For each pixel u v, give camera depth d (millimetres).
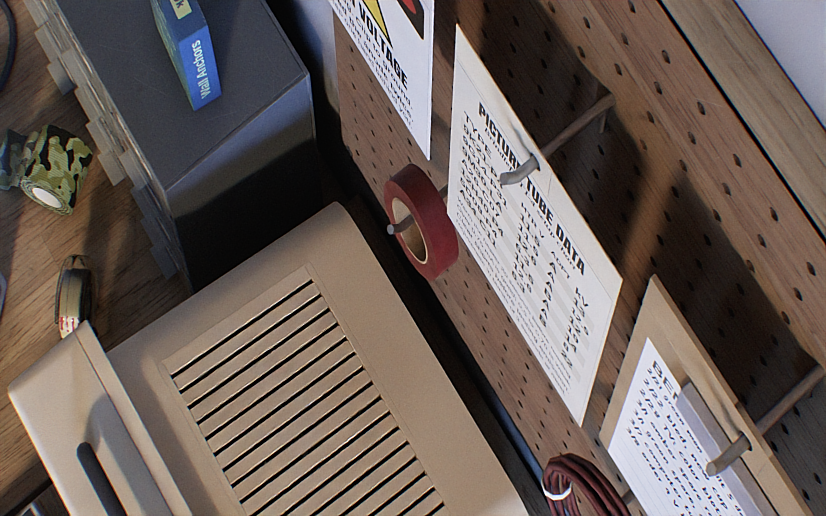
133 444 1228
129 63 1365
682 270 828
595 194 889
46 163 1535
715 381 720
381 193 1343
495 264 936
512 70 914
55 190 1531
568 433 1178
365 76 1210
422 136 953
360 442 1281
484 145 848
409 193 1043
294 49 1370
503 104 790
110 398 1247
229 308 1303
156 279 1560
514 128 793
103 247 1570
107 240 1572
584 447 1155
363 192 1531
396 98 964
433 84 1064
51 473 1223
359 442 1281
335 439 1277
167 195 1337
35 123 1608
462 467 1293
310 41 1434
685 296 841
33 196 1567
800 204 676
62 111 1612
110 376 1244
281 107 1369
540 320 908
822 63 661
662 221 821
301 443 1268
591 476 1002
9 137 1601
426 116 926
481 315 1238
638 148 804
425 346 1330
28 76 1623
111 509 1185
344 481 1264
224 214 1437
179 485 1230
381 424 1292
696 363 731
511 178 776
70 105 1614
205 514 1226
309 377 1294
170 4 1269
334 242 1351
